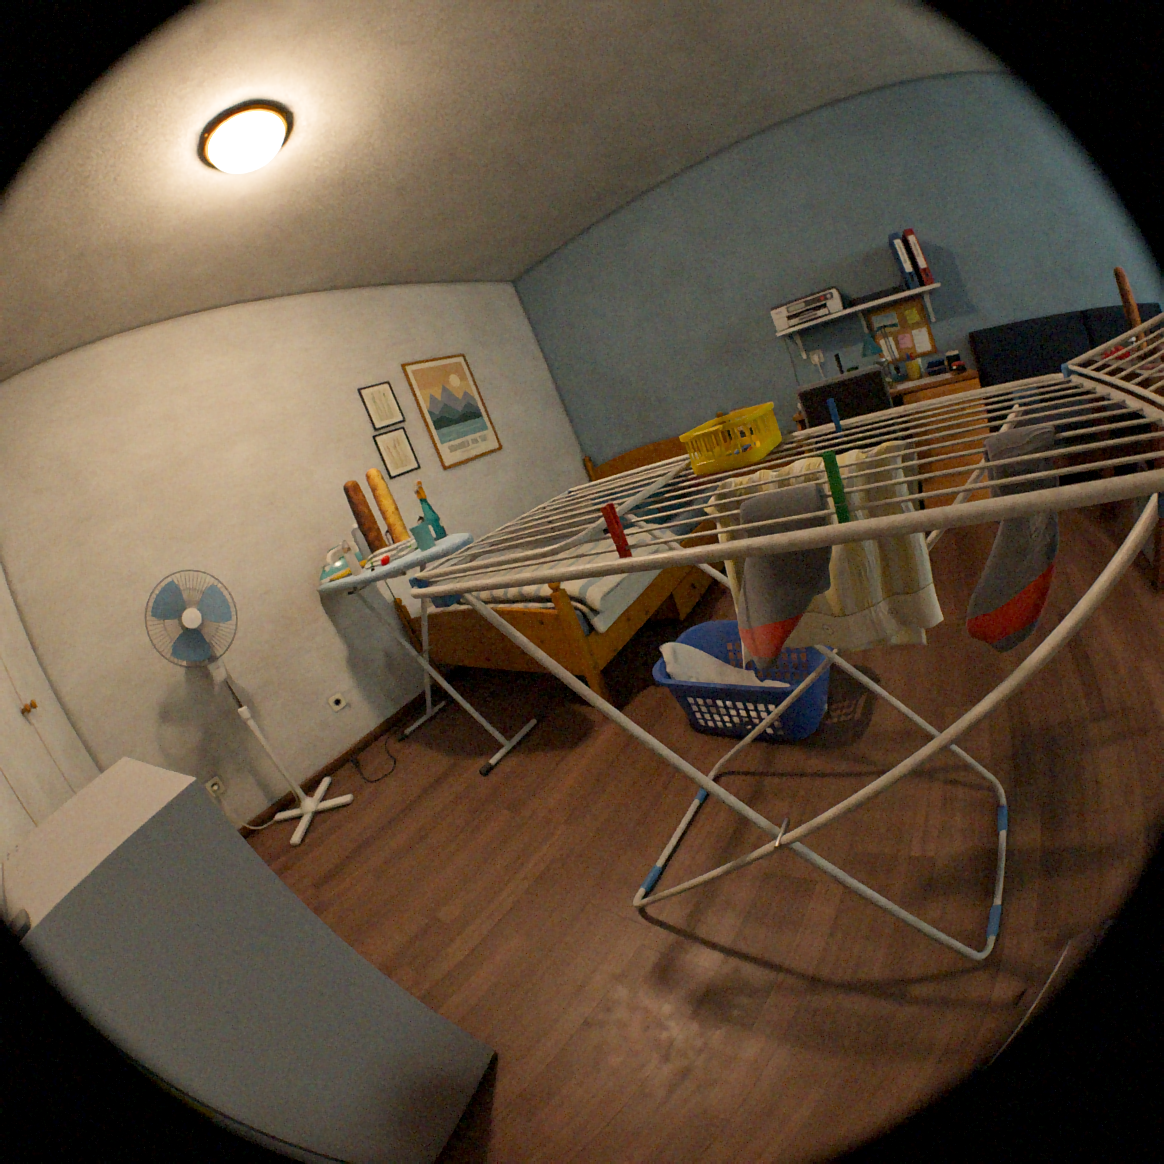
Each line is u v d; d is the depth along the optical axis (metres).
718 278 2.589
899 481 0.356
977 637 0.385
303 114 0.962
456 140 1.482
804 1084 0.360
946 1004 0.355
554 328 3.478
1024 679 0.262
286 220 1.508
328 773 2.038
